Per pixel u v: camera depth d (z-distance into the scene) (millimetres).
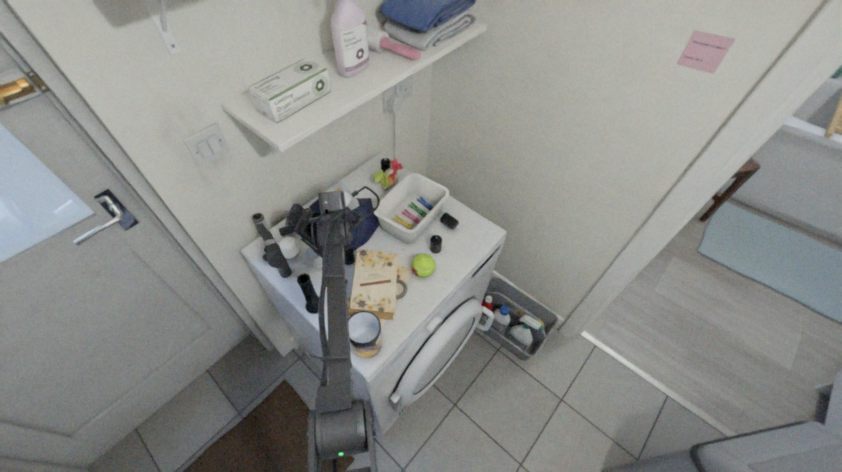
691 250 2113
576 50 1014
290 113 832
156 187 869
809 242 2114
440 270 1080
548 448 1526
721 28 789
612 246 1321
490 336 1810
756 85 804
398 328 974
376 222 1187
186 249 1107
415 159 1692
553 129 1208
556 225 1449
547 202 1411
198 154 893
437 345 1144
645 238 1189
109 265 1126
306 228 924
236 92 889
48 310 1066
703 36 814
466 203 1764
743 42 778
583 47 997
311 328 1044
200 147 878
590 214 1306
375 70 952
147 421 1614
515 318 1768
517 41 1115
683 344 1782
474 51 1239
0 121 773
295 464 1499
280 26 881
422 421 1597
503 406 1627
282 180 1156
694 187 995
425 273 1025
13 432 1181
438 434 1565
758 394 1642
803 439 944
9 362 1067
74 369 1233
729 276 2005
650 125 996
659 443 1531
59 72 686
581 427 1571
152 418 1621
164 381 1566
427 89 1466
